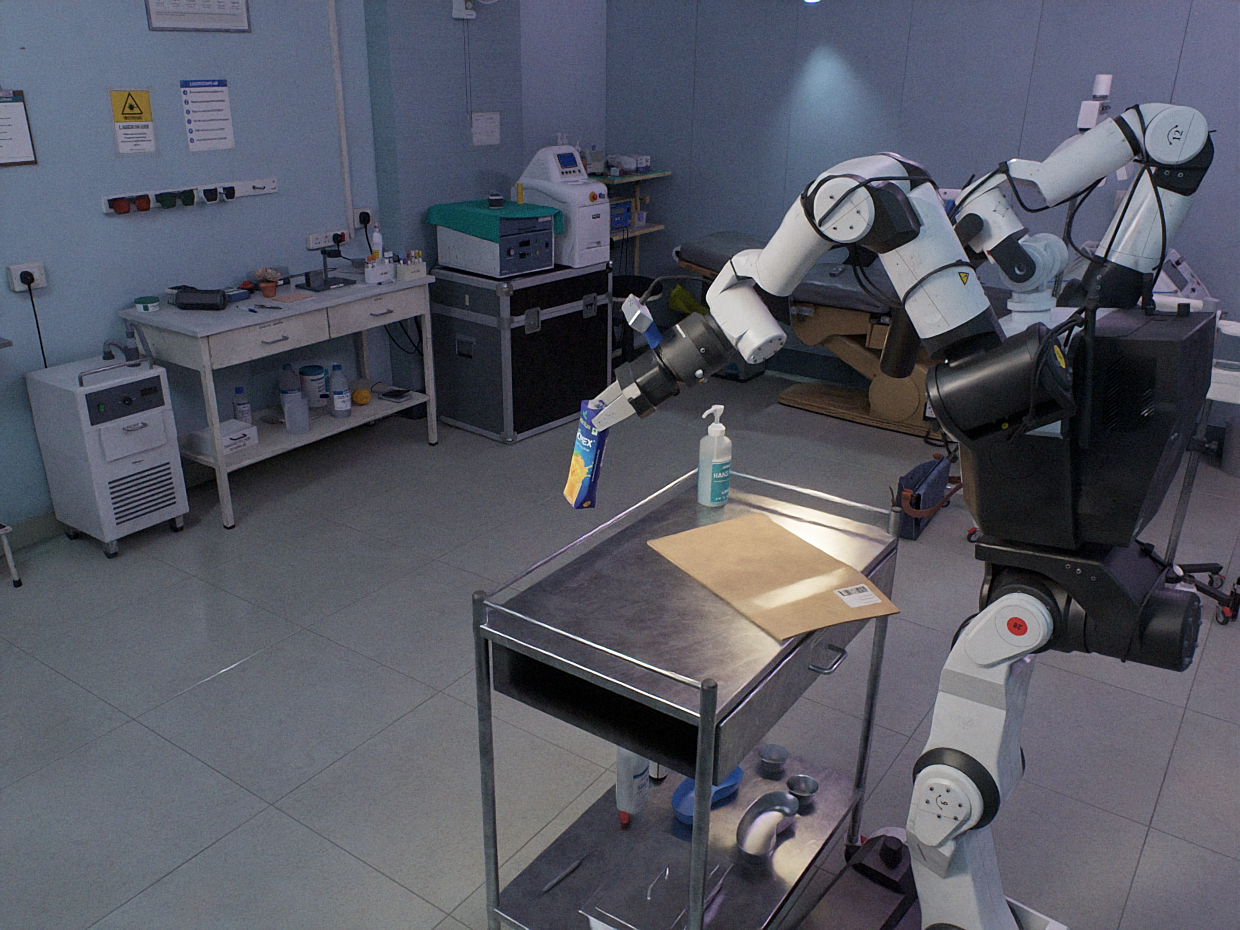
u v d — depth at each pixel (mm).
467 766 2677
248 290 4153
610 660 1593
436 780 2625
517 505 4204
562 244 4876
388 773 2648
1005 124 4868
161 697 2945
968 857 1704
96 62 3626
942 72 4957
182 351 3763
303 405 4573
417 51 4622
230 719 2853
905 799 2576
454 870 2339
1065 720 2888
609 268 5050
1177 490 4418
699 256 5291
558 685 1652
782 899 1956
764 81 5486
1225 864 2381
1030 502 1394
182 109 3929
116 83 3700
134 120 3786
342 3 4412
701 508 2123
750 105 5575
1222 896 2290
